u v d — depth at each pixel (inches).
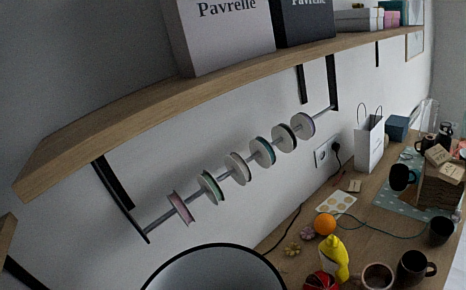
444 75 92.44
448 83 93.03
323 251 23.15
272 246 31.30
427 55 80.09
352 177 41.91
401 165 37.03
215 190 16.88
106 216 15.25
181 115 19.01
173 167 19.63
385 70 50.76
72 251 12.98
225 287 14.58
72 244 12.96
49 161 6.08
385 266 23.29
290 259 29.21
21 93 8.48
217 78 11.54
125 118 8.41
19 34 7.38
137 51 14.33
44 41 8.79
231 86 12.36
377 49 44.29
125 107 10.45
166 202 19.77
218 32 13.23
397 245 28.66
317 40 20.70
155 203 18.87
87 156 7.35
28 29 7.72
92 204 14.14
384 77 51.23
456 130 101.11
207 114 21.10
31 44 8.18
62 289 12.20
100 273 15.14
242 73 12.66
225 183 25.00
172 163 19.46
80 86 11.71
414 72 70.06
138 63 14.71
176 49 13.28
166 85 13.25
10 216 8.57
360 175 42.08
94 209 14.32
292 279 26.67
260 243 31.94
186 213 15.22
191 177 21.42
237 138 24.75
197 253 12.17
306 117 24.07
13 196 8.98
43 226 10.94
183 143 19.89
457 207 31.96
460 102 93.45
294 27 18.19
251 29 14.99
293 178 34.51
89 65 11.80
